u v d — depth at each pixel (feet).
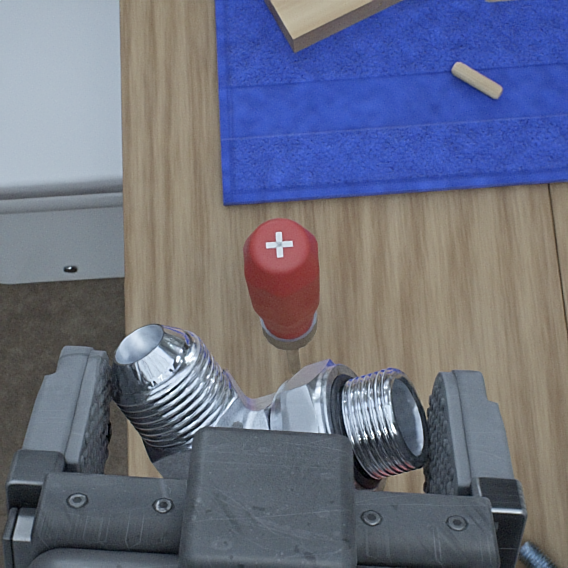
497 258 2.243
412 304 2.226
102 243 4.693
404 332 2.212
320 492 0.784
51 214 4.453
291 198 2.284
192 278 2.264
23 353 4.922
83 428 0.962
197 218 2.298
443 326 2.211
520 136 2.293
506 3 2.375
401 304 2.228
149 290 2.262
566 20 2.357
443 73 2.339
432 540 0.855
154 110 2.368
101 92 3.627
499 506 0.911
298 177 2.293
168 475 1.072
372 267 2.251
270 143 2.317
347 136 2.312
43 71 3.658
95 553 0.827
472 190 2.284
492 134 2.297
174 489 0.881
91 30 3.689
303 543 0.748
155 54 2.403
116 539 0.839
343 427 1.039
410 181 2.279
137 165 2.337
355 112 2.326
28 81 3.651
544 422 2.151
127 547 0.841
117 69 3.646
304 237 1.593
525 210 2.267
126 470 4.761
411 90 2.332
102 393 1.048
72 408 0.976
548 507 2.108
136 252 2.285
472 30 2.362
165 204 2.310
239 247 2.277
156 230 2.296
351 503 0.781
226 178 2.301
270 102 2.341
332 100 2.336
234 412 1.069
